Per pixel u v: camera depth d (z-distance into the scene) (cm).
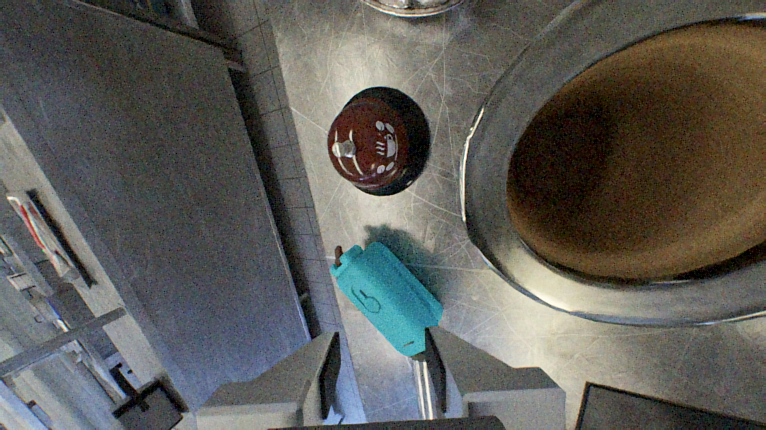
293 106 20.7
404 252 21.4
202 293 110.9
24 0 67.4
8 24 65.2
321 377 8.5
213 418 6.3
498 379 7.0
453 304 21.2
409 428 5.5
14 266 194.2
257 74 130.5
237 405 6.5
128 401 102.9
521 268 7.5
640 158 10.0
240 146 126.3
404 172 17.3
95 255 80.2
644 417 17.6
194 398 108.3
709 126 7.1
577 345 17.9
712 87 6.4
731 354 14.2
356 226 22.7
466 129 15.7
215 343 116.6
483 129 6.5
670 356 15.5
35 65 69.2
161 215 96.4
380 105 15.2
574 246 8.8
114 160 84.1
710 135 7.1
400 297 18.7
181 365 103.8
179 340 102.9
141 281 91.3
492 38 13.5
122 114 85.7
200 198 109.3
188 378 106.3
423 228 19.7
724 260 5.8
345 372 204.4
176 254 101.3
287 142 139.0
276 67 123.9
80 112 76.9
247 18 120.6
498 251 7.6
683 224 7.3
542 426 6.5
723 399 15.2
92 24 78.9
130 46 87.2
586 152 12.4
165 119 97.0
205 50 110.0
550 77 5.6
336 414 240.6
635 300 6.5
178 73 100.7
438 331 11.0
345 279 19.4
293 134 135.1
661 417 17.1
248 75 133.3
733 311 5.7
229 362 123.2
